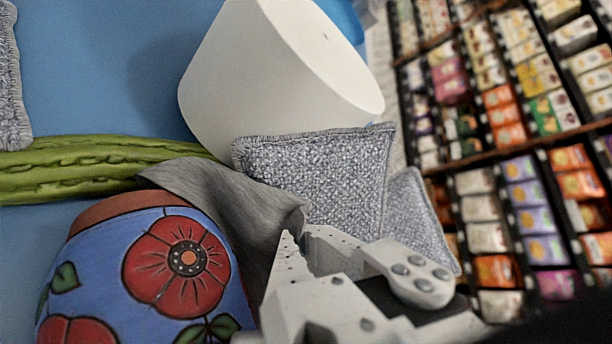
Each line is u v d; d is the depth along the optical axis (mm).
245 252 166
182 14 236
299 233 144
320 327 75
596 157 1556
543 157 1613
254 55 138
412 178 252
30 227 135
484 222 1884
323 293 87
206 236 124
